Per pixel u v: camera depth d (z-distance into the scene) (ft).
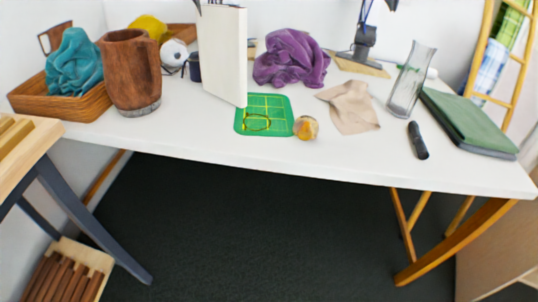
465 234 1.920
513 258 1.921
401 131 1.650
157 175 4.409
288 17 3.025
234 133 1.441
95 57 1.702
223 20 1.301
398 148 1.477
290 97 1.867
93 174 3.589
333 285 3.069
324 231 3.794
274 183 4.547
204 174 4.561
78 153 3.159
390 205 4.296
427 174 1.297
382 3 2.669
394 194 3.811
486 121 1.805
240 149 1.332
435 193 4.606
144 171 4.448
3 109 1.496
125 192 3.989
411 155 1.431
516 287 2.655
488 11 1.884
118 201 3.812
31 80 1.560
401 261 3.363
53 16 2.088
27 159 0.891
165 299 2.694
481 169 1.386
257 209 4.049
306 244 3.589
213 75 1.667
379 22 2.862
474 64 2.260
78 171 3.191
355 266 3.310
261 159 1.300
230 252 3.382
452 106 1.926
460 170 1.355
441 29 2.704
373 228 3.872
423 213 4.160
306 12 2.942
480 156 1.518
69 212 1.423
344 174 1.306
